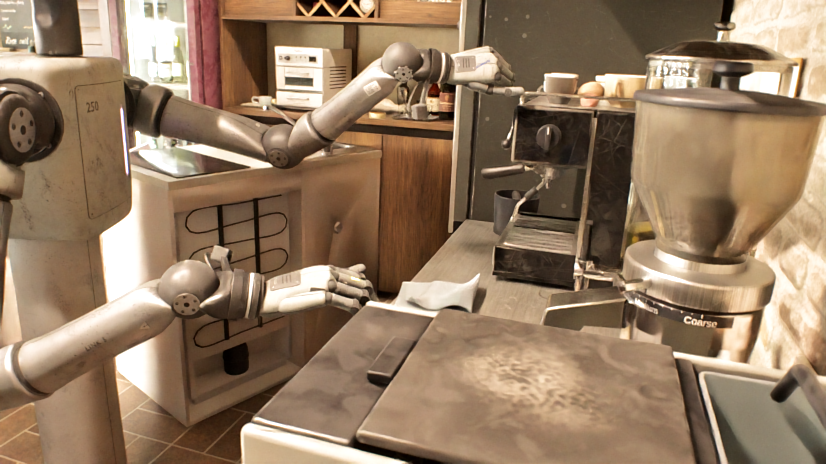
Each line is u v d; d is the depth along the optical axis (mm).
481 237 1555
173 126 1212
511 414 313
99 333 714
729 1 1505
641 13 1479
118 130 1069
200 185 1996
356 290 777
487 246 1486
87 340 714
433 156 2931
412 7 2805
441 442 288
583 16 1522
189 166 2120
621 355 380
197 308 720
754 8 1181
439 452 283
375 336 409
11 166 803
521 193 1631
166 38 3242
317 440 299
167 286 711
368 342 400
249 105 3262
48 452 1133
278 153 1226
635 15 1484
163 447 2059
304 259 2441
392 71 1086
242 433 305
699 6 1436
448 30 3202
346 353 384
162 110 1205
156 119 1209
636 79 1134
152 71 3298
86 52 3977
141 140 3379
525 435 296
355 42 3345
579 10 1521
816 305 689
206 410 2254
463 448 284
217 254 829
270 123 3219
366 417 319
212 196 2052
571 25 1536
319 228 2468
